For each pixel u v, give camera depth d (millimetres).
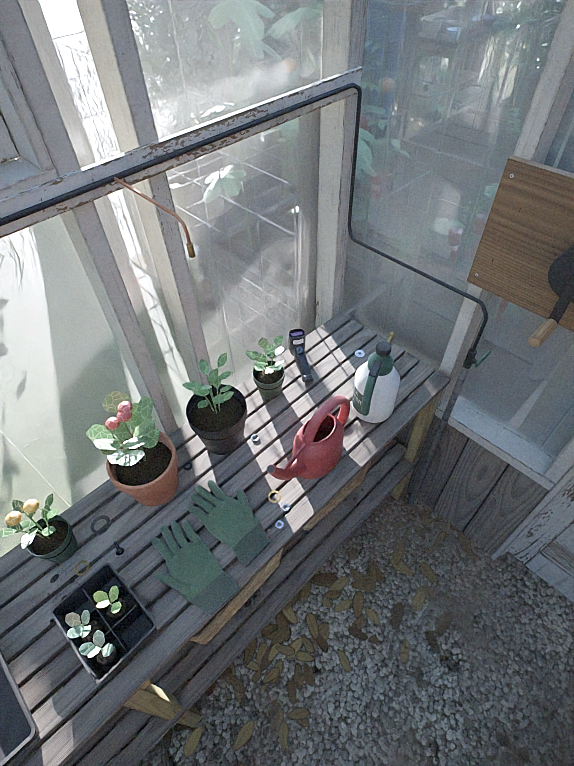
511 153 3070
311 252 1449
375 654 1543
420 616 1616
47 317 2768
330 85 975
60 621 884
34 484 2019
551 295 975
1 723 818
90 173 718
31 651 893
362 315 2060
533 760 1353
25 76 602
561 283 899
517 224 943
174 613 931
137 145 764
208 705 1463
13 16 562
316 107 980
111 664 854
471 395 1740
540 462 1337
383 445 1183
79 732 808
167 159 787
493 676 1493
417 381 1322
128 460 938
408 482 1823
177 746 1397
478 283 1090
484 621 1600
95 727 812
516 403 1709
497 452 1388
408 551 1768
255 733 1413
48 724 816
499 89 4540
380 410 1178
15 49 580
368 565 1737
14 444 2163
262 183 2642
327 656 1544
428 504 1876
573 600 1613
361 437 1200
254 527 1032
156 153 778
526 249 959
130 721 1185
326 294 1507
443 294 2133
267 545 1013
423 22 3688
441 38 3670
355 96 1062
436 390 1298
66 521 998
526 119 842
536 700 1448
